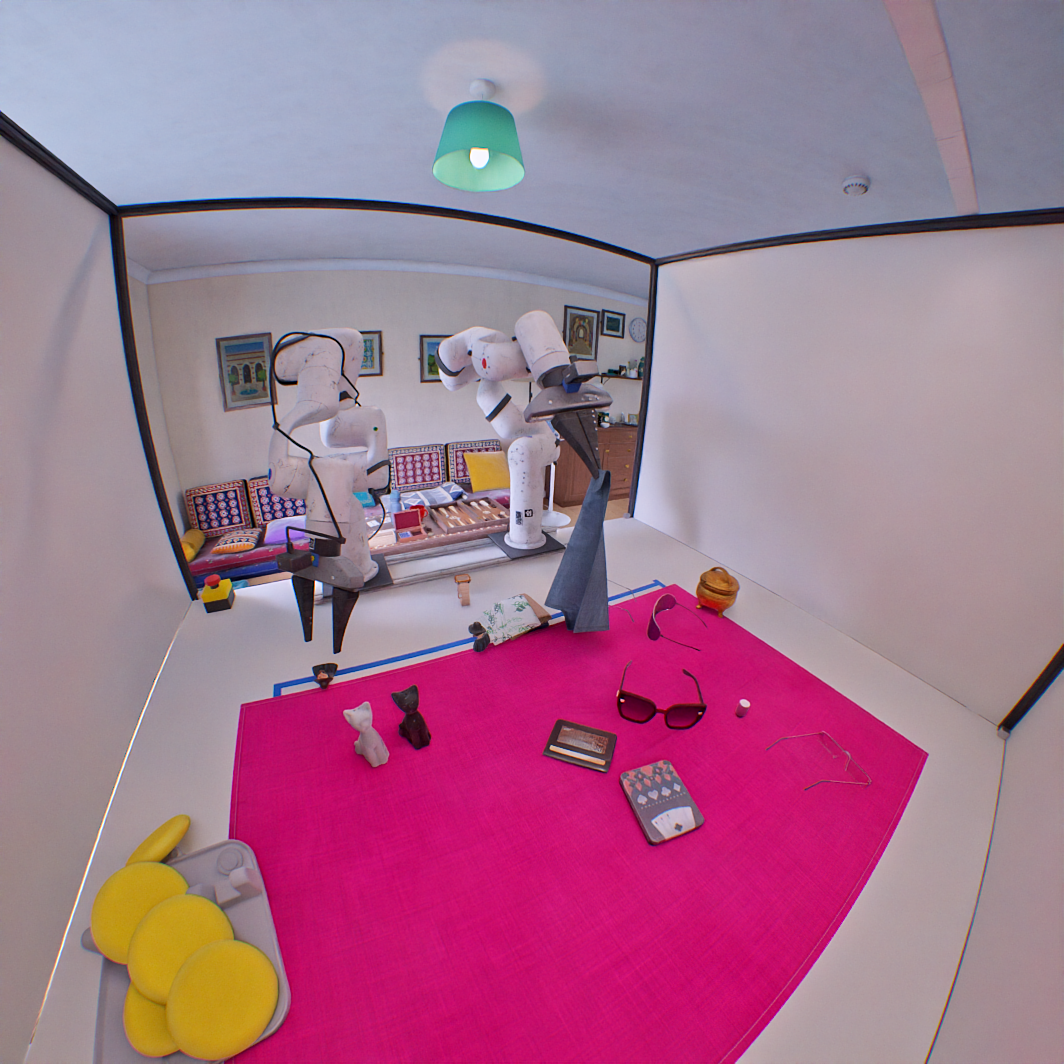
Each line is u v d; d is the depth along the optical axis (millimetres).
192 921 214
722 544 1096
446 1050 190
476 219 775
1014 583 424
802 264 669
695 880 338
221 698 548
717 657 719
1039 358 334
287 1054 165
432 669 681
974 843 286
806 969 226
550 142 1076
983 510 465
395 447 3336
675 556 1150
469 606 878
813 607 845
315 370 613
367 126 912
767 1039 180
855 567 731
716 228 1681
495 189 1030
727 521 1065
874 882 287
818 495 794
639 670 692
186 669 592
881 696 572
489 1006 227
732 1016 203
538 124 963
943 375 484
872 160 761
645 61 624
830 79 526
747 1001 212
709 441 1069
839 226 1267
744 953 254
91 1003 146
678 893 327
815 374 731
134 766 386
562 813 434
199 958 186
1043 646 380
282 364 607
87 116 501
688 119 838
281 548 2520
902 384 561
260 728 507
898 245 477
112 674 422
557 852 384
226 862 297
